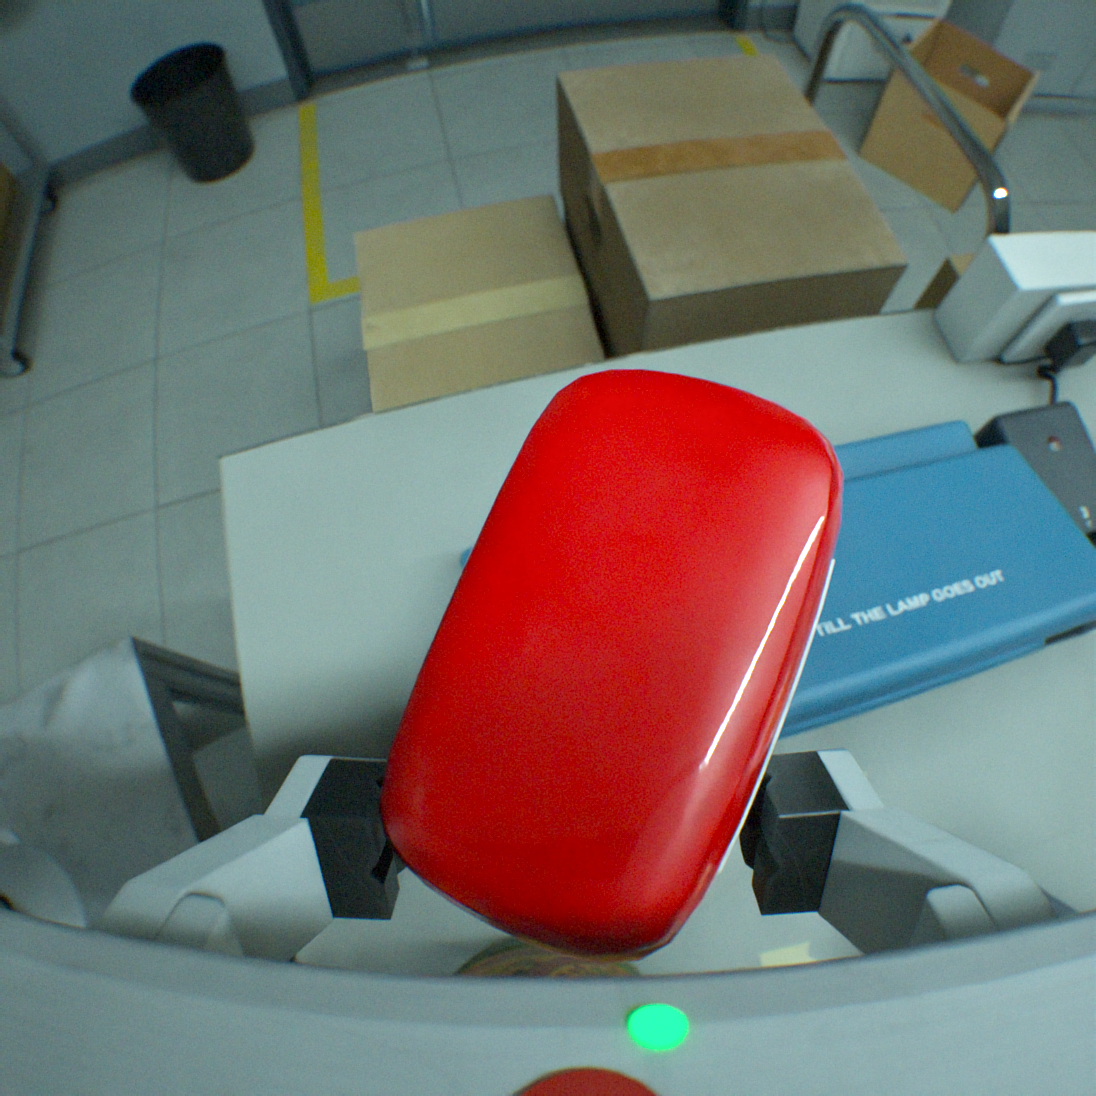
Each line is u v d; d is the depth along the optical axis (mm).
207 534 1366
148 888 66
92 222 1650
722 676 76
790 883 86
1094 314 423
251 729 415
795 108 696
